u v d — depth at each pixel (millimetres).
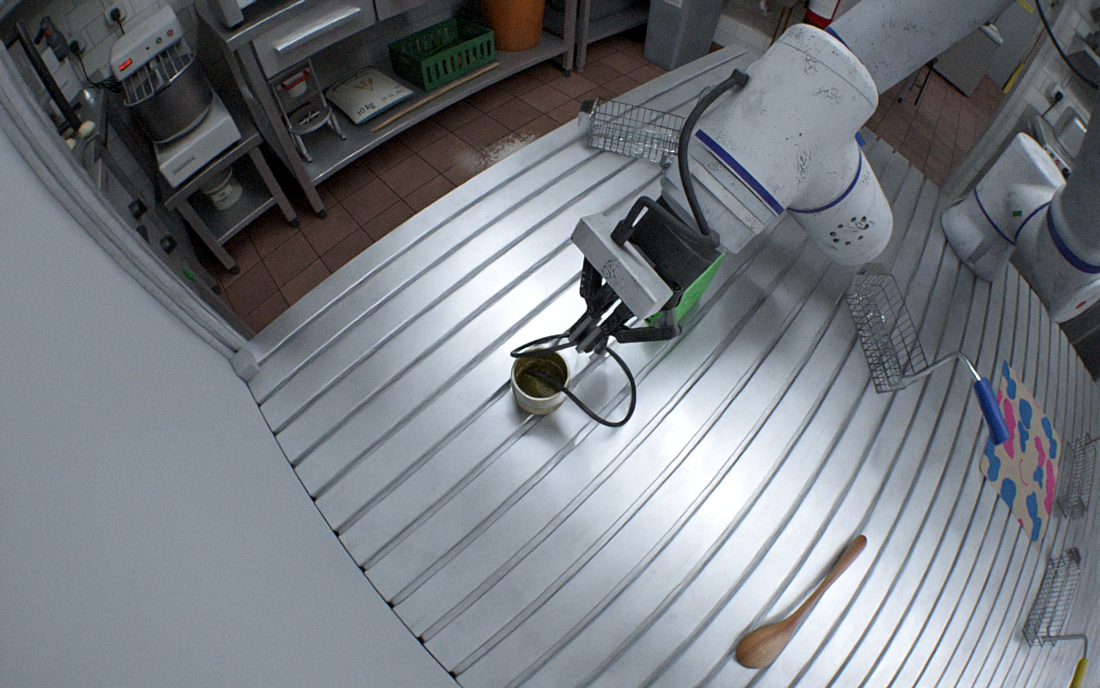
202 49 1220
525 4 1692
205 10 1072
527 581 417
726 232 328
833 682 348
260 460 384
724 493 461
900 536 424
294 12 965
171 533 175
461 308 561
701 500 469
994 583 368
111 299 251
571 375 524
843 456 477
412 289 573
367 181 1769
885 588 394
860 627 375
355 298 565
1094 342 721
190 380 336
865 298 587
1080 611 285
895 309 582
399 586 408
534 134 1913
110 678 69
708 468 475
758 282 593
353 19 1138
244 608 190
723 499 458
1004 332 572
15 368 106
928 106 2518
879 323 567
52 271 171
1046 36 735
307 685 180
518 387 457
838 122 263
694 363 534
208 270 1555
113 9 757
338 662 230
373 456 472
